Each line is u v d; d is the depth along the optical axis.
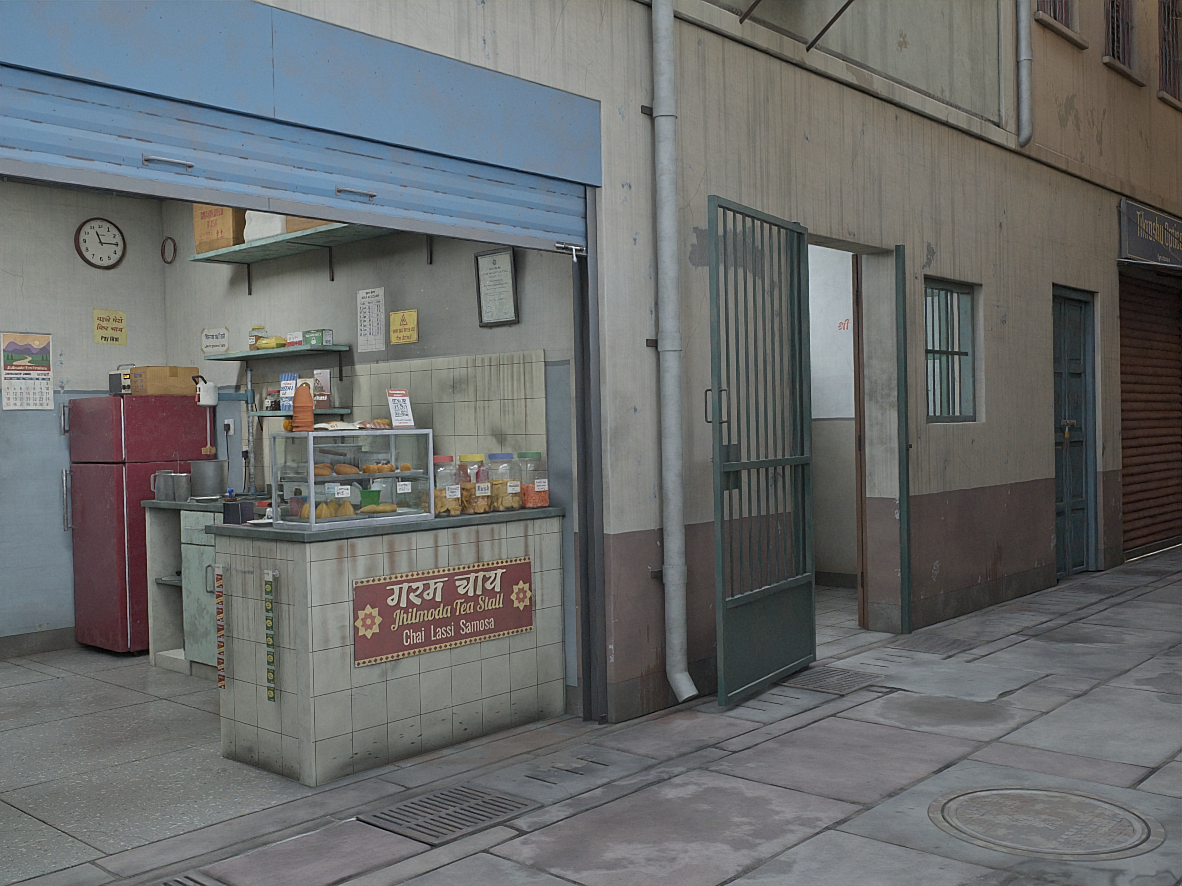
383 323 5.481
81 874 3.118
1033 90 7.766
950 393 7.575
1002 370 7.364
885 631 6.399
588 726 4.534
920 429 6.520
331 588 3.891
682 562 4.714
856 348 6.491
